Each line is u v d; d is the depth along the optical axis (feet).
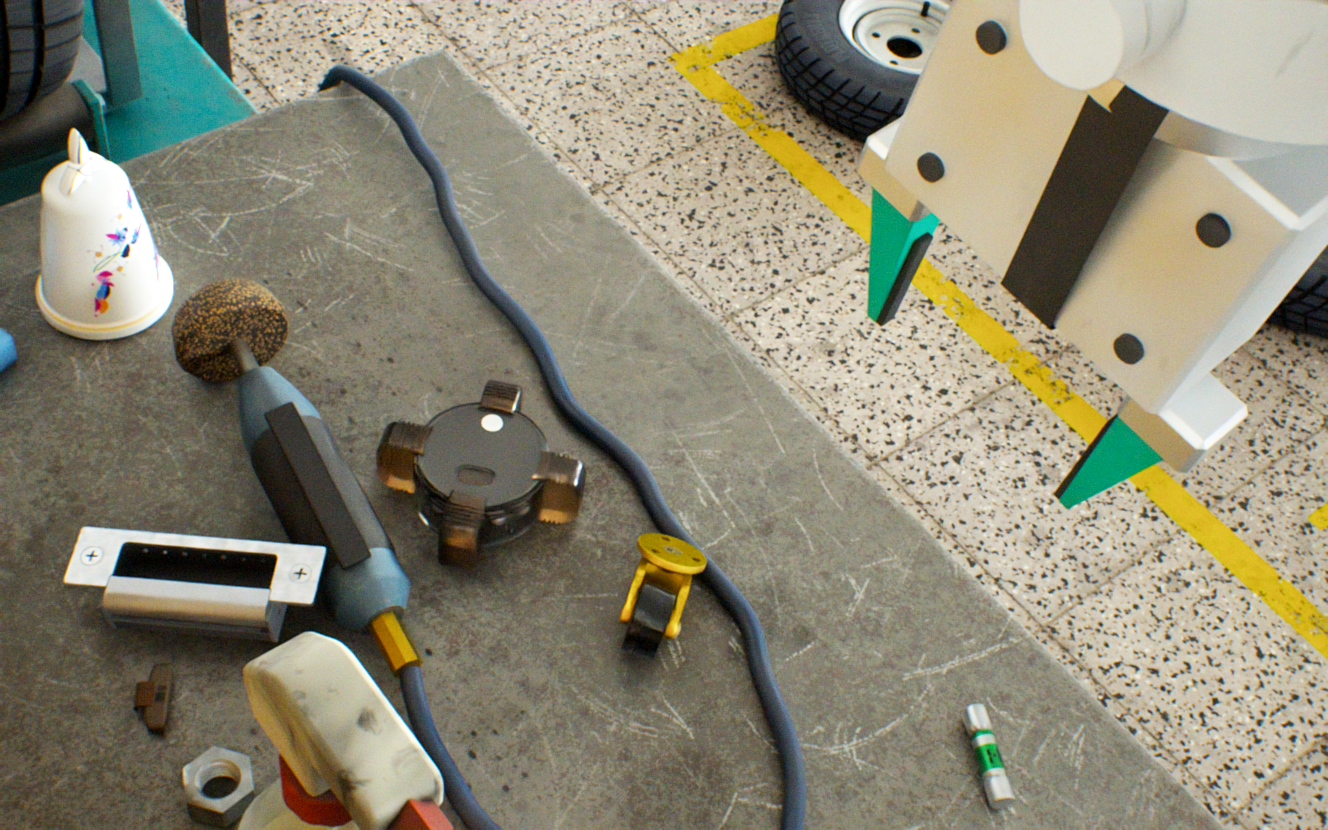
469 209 3.426
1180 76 0.808
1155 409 1.026
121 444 2.920
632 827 2.580
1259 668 6.493
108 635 2.672
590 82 8.268
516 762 2.625
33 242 3.201
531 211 3.447
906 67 8.405
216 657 2.673
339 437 2.996
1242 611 6.664
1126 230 0.966
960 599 2.951
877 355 7.313
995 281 7.728
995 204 1.039
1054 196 0.970
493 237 3.382
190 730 2.584
